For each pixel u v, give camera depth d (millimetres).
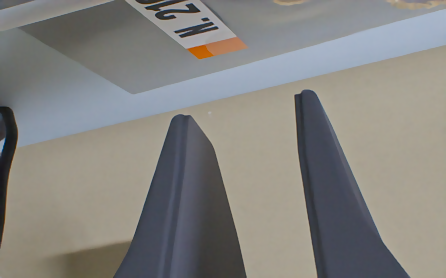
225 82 429
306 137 112
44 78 391
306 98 118
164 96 437
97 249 463
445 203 409
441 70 433
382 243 97
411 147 424
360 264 96
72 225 474
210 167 129
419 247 406
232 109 466
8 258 480
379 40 403
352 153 433
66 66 381
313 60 416
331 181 106
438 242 404
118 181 474
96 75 396
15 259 478
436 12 380
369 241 97
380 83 442
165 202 113
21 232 483
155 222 111
